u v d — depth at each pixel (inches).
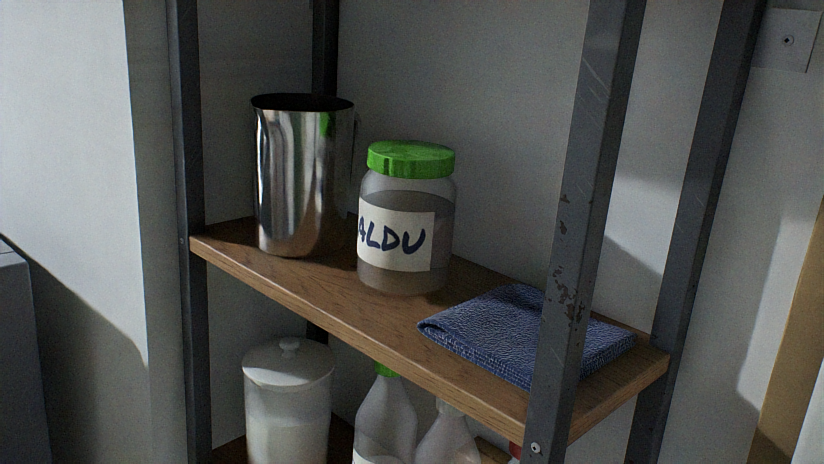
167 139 29.30
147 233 29.90
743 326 21.64
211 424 35.60
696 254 21.23
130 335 32.63
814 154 19.33
